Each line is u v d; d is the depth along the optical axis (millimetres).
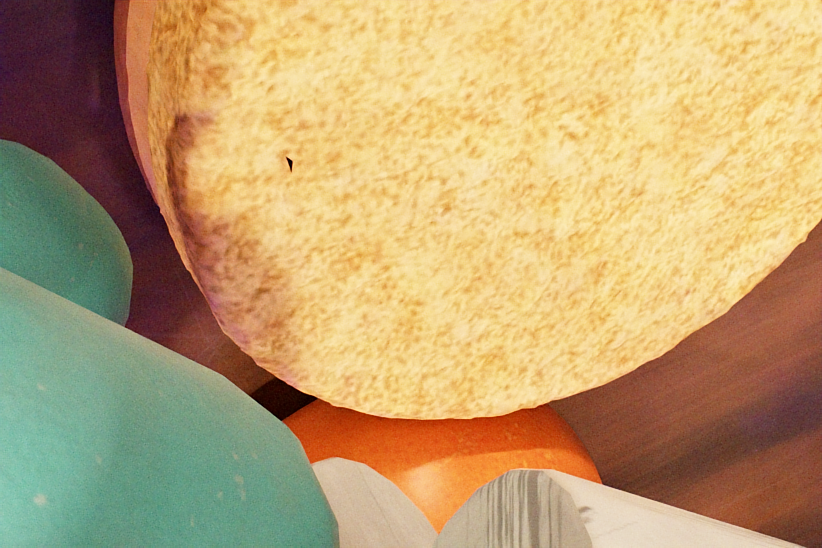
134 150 145
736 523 247
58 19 142
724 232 161
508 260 149
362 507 63
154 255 164
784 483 246
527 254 149
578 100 140
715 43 143
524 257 150
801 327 221
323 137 129
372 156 133
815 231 208
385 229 139
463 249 145
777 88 151
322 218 135
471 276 148
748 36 144
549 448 175
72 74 146
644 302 162
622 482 227
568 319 158
